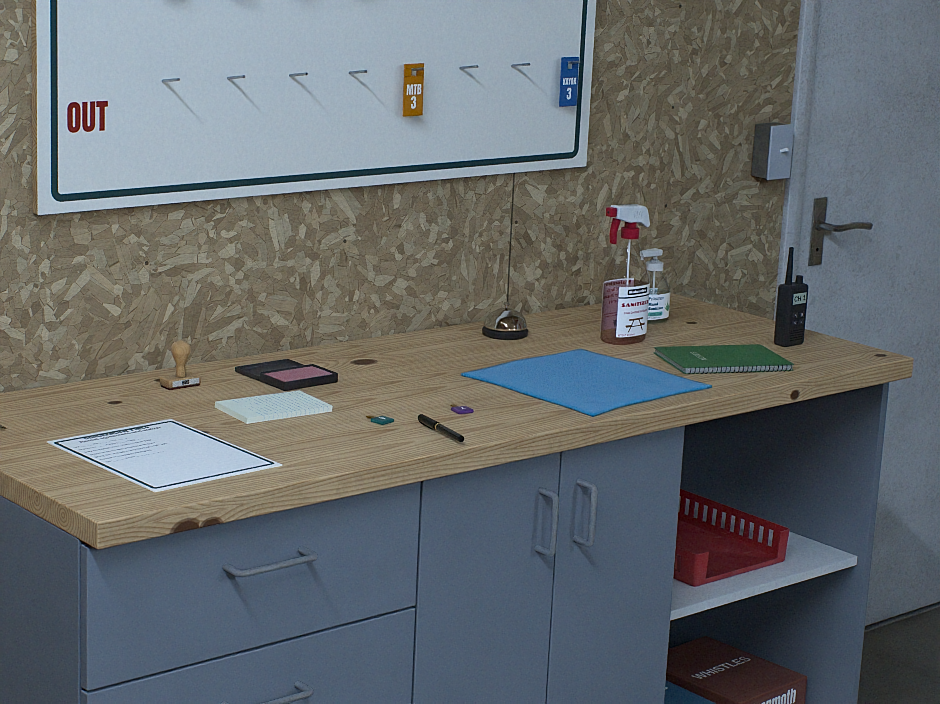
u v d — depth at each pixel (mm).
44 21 3074
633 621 3378
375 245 3616
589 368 3481
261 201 3432
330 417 3124
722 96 4127
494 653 3176
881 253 4590
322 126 3459
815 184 4384
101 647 2683
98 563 2651
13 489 2769
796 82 4257
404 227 3651
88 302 3253
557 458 3174
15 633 2819
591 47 3832
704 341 3732
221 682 2830
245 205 3413
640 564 3358
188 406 3147
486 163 3722
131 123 3212
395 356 3514
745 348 3644
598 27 3858
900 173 4572
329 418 3119
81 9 3110
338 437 3022
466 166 3692
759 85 4193
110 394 3193
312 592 2903
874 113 4464
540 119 3786
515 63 3715
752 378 3482
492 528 3113
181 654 2773
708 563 3732
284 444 2974
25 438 2942
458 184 3713
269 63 3360
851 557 3814
